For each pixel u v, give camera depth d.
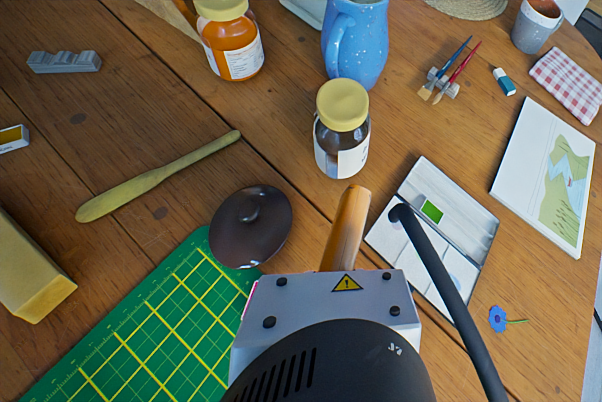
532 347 0.357
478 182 0.461
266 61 0.480
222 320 0.295
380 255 0.354
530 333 0.364
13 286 0.251
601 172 0.541
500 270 0.397
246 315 0.153
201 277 0.309
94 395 0.249
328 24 0.414
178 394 0.262
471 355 0.087
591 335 1.121
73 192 0.322
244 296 0.310
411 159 0.452
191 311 0.293
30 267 0.260
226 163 0.379
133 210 0.328
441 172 0.441
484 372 0.085
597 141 0.583
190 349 0.279
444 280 0.094
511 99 0.584
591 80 0.682
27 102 0.358
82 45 0.414
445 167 0.461
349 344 0.116
